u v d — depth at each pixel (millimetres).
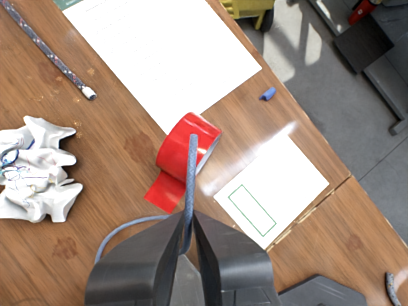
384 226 362
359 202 360
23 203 246
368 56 1384
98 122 307
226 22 361
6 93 292
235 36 360
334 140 1388
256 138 344
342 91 1445
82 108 306
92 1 327
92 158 300
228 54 353
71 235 284
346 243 347
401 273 357
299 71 1409
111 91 316
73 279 278
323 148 362
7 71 296
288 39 1426
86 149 300
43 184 259
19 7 309
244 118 345
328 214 348
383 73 1521
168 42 339
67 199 282
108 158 303
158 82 328
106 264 63
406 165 1456
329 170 358
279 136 351
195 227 127
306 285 317
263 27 1318
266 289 68
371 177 1399
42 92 300
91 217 291
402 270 358
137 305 60
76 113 304
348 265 343
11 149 248
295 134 356
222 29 357
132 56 327
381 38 1374
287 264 327
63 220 279
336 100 1428
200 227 106
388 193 1406
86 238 286
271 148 345
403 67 1557
